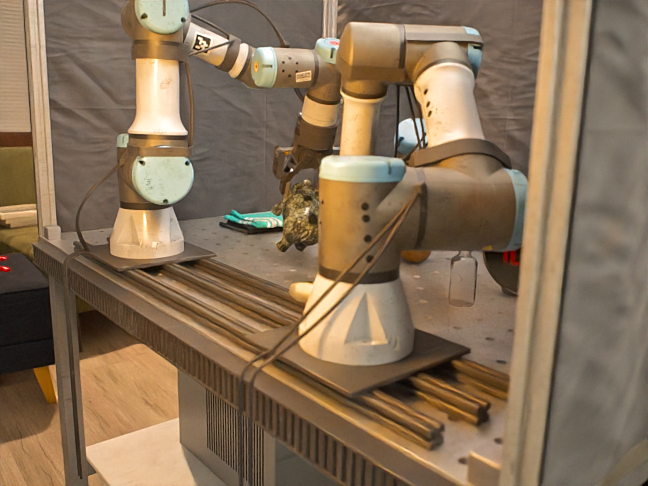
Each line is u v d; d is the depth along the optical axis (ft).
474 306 2.996
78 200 4.504
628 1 1.223
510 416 1.425
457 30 2.525
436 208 2.031
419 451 1.699
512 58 4.291
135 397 7.309
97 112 4.474
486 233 2.075
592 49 1.180
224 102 5.127
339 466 1.790
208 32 3.381
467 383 2.117
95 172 4.546
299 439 1.939
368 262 2.048
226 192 5.299
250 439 1.997
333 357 2.072
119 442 4.900
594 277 1.345
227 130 5.196
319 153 3.719
